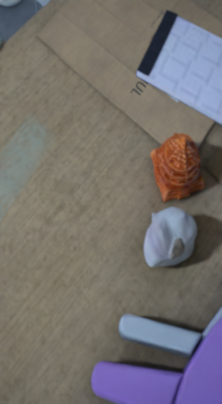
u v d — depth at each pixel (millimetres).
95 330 460
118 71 588
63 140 551
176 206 515
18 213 513
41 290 477
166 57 583
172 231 451
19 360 449
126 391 406
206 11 629
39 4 1566
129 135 553
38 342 456
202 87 564
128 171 533
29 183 528
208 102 555
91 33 614
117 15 627
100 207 515
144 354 451
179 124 554
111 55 599
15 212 513
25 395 436
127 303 471
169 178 494
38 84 585
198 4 640
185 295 474
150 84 579
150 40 609
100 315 466
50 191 524
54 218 510
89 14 628
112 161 539
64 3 637
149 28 617
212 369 408
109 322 463
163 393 405
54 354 451
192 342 426
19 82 587
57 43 607
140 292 476
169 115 560
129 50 602
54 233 503
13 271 485
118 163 538
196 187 511
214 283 479
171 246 447
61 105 572
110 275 483
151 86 578
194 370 408
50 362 448
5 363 448
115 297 474
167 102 568
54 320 464
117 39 610
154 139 551
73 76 590
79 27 619
